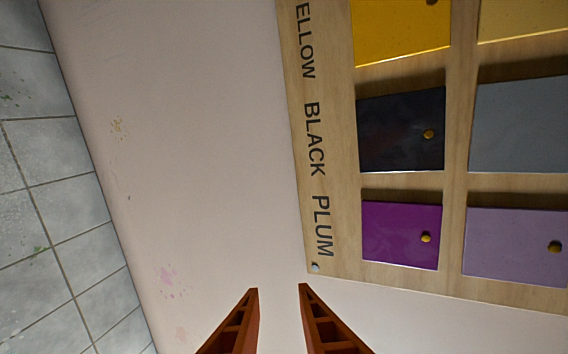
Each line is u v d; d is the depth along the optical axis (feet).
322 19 0.702
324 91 0.757
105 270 1.502
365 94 0.713
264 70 0.857
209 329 1.460
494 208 0.652
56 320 1.282
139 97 1.139
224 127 0.995
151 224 1.390
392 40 0.635
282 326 1.197
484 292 0.738
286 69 0.785
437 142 0.661
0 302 1.101
